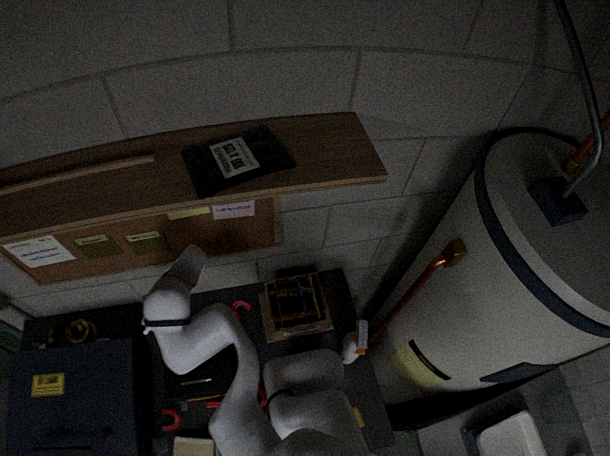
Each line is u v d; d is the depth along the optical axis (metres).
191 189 0.433
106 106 0.425
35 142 0.426
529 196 0.523
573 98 0.635
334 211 0.824
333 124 0.536
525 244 0.475
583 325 0.433
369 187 0.773
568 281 0.436
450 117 0.627
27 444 0.584
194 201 0.425
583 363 0.819
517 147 0.609
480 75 0.542
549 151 0.614
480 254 0.570
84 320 0.887
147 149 0.473
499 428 0.772
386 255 1.130
